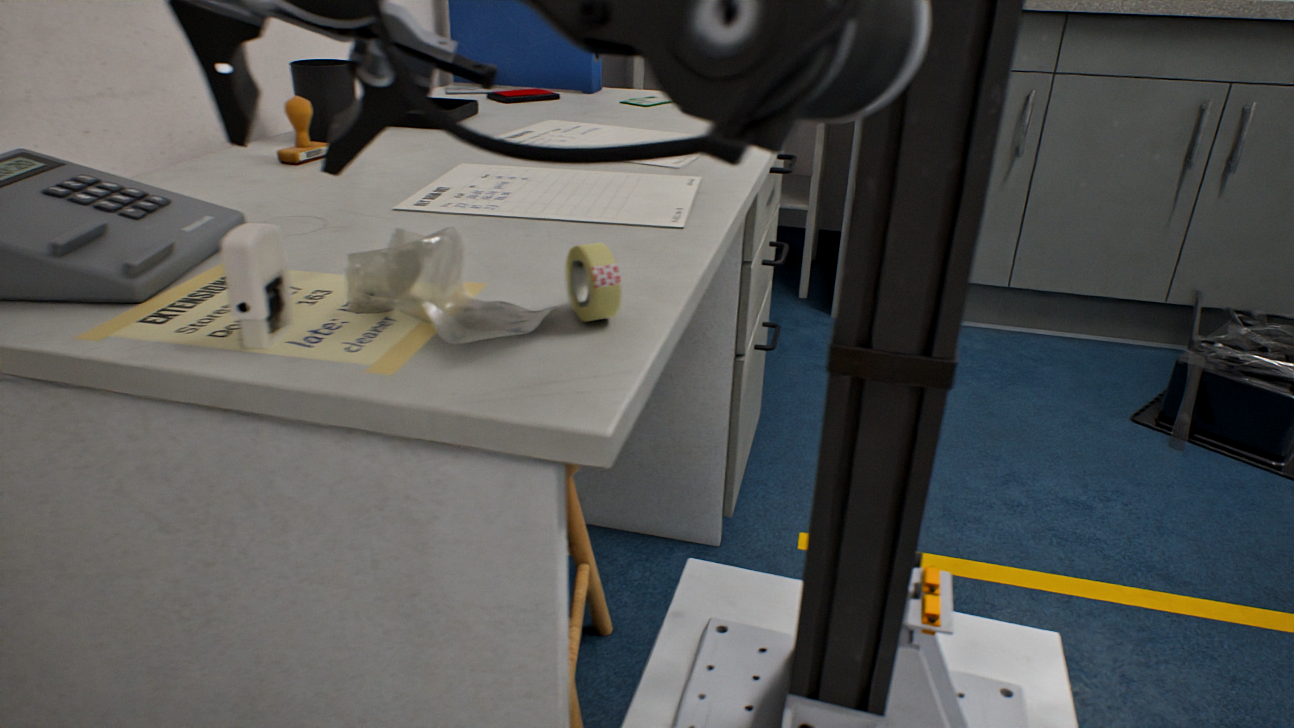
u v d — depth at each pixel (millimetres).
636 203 916
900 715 530
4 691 778
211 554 635
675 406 1470
